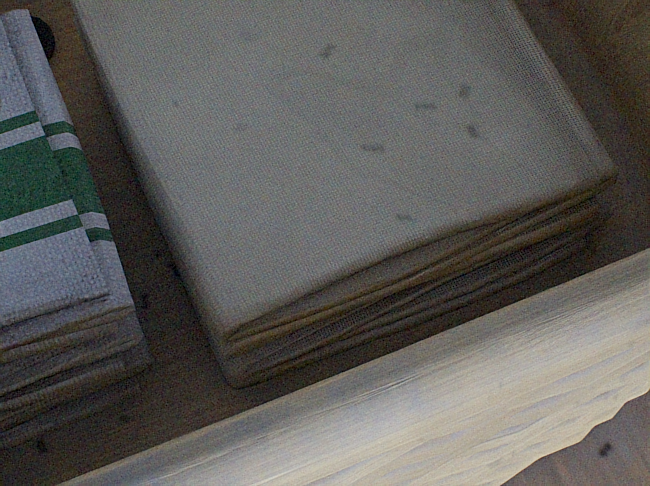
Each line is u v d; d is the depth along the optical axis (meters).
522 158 0.527
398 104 0.539
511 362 0.347
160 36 0.550
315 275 0.507
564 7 0.625
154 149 0.527
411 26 0.553
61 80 0.615
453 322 0.568
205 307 0.522
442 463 0.416
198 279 0.509
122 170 0.596
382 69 0.545
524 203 0.519
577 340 0.352
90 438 0.546
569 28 0.624
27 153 0.500
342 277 0.510
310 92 0.540
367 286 0.512
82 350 0.507
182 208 0.516
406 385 0.344
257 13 0.554
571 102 0.548
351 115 0.536
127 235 0.583
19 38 0.528
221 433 0.339
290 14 0.554
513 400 0.370
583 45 0.619
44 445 0.544
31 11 0.631
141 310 0.569
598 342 0.354
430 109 0.538
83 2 0.558
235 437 0.338
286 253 0.510
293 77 0.542
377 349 0.563
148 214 0.588
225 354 0.517
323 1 0.557
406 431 0.346
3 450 0.543
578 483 0.552
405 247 0.512
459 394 0.347
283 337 0.532
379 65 0.546
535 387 0.354
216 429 0.341
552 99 0.546
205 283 0.507
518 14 0.565
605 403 0.450
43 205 0.491
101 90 0.613
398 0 0.558
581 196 0.540
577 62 0.620
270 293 0.504
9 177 0.496
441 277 0.550
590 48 0.615
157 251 0.580
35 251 0.483
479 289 0.565
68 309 0.481
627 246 0.583
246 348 0.522
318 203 0.519
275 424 0.340
